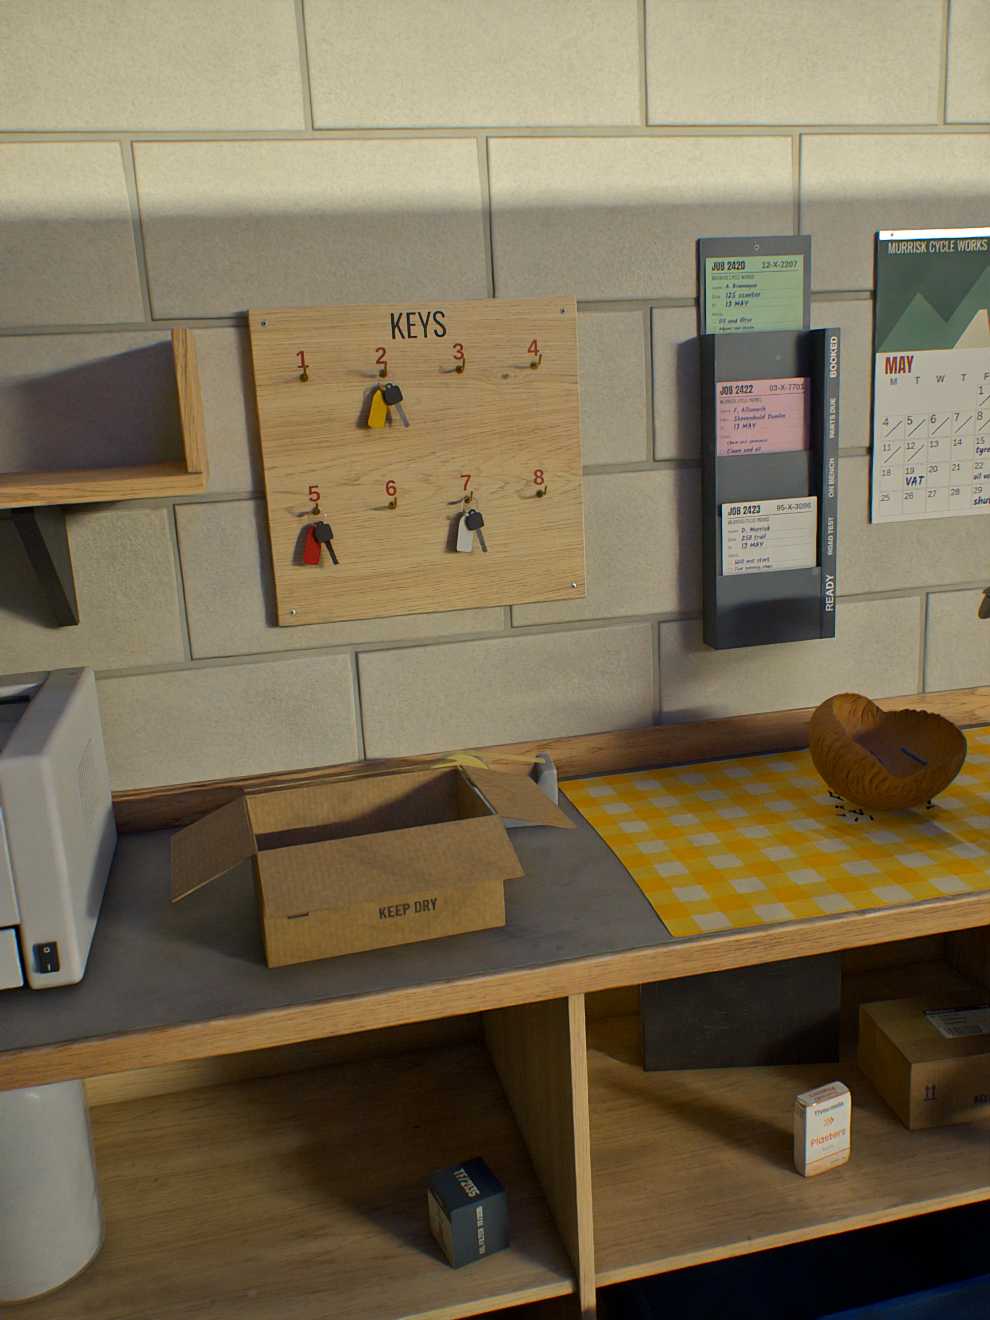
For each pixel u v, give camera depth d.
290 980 1.173
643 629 1.708
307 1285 1.314
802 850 1.414
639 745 1.730
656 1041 1.664
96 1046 1.083
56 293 1.433
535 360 1.563
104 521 1.506
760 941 1.222
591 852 1.443
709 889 1.323
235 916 1.321
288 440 1.514
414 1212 1.420
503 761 1.687
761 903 1.282
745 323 1.631
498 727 1.691
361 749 1.656
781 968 1.638
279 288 1.490
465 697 1.669
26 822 1.123
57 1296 1.317
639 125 1.548
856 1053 1.694
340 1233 1.391
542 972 1.172
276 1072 1.720
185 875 1.202
